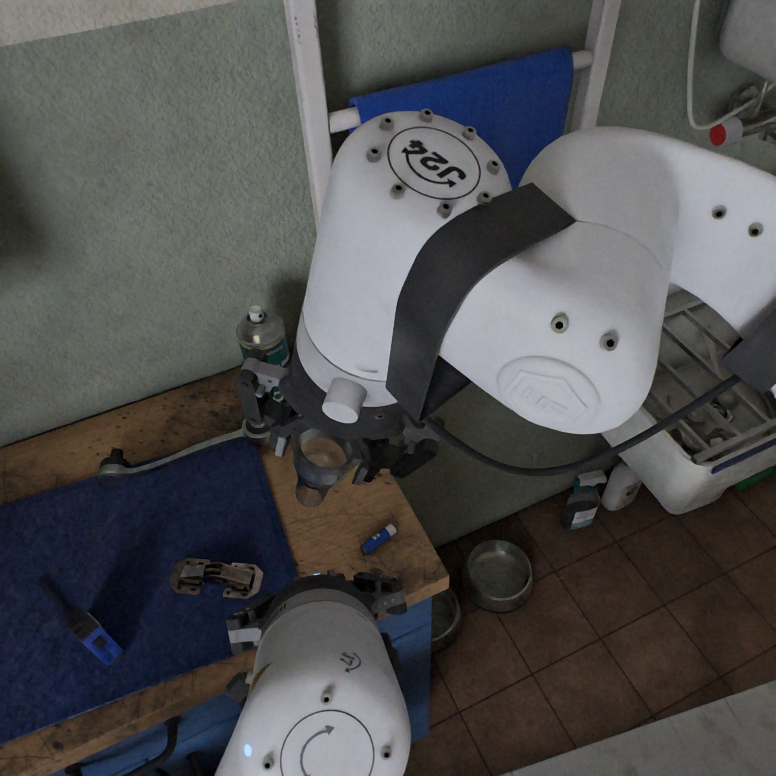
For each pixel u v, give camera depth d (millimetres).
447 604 1707
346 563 819
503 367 255
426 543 833
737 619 1668
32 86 670
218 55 725
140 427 972
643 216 263
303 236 934
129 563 824
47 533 856
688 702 1544
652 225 264
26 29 635
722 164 287
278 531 846
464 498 1696
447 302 240
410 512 863
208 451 933
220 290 937
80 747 694
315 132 750
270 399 461
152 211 814
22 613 786
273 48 745
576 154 281
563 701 1555
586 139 285
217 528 852
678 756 807
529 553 1805
